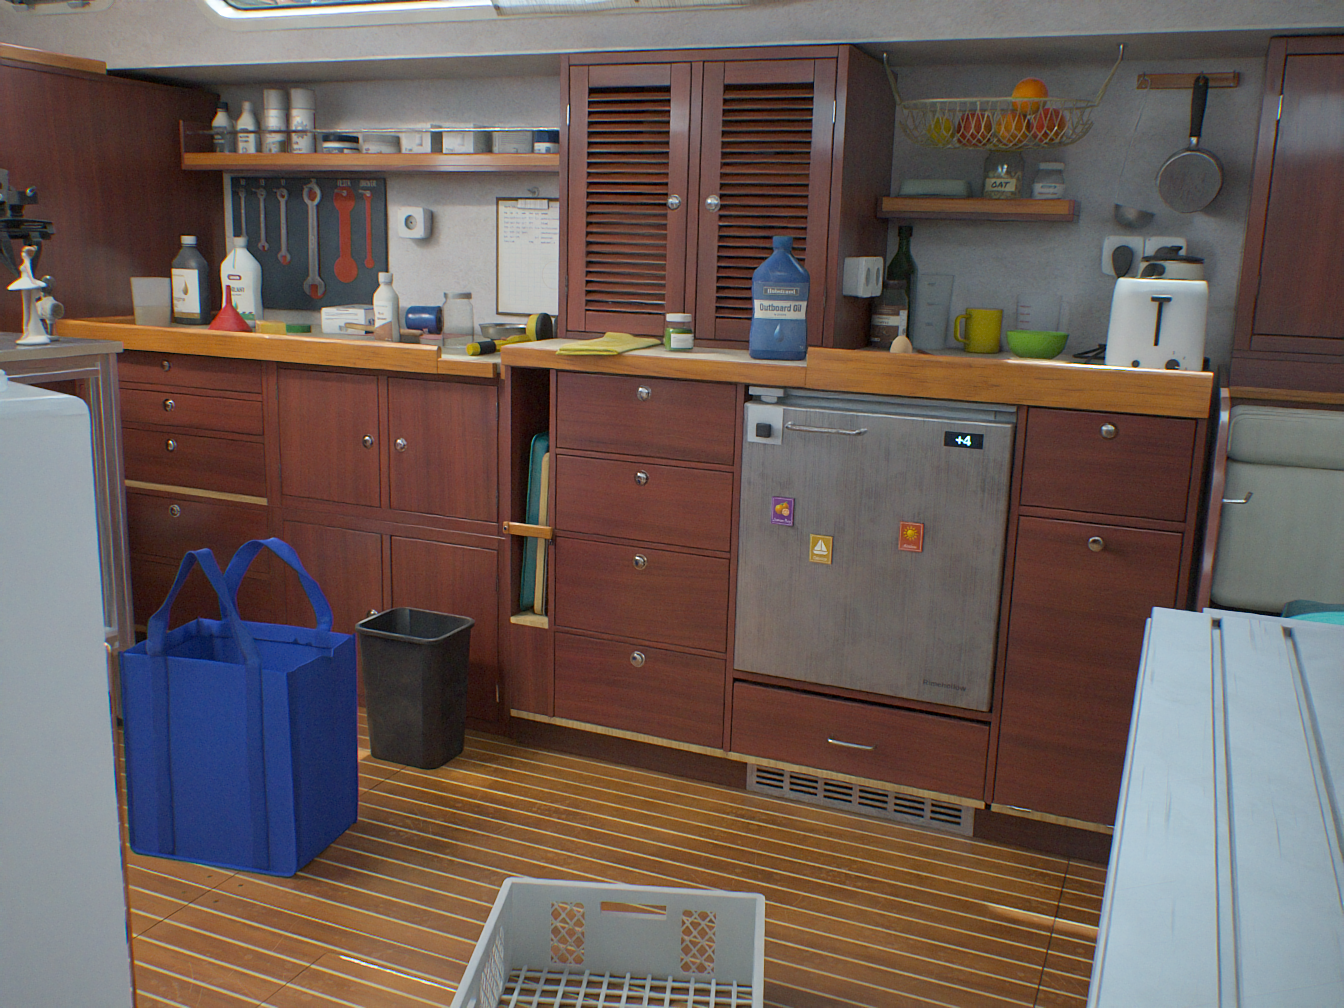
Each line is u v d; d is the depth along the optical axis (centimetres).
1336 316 227.2
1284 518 228.2
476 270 328.9
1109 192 264.4
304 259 348.2
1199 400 204.1
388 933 201.5
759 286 236.6
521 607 270.4
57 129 303.8
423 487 278.0
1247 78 250.3
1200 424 206.4
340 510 288.4
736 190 254.2
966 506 223.0
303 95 326.8
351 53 291.6
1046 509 218.9
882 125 269.0
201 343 290.8
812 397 235.6
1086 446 214.3
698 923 207.2
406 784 256.3
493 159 300.8
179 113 338.6
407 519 281.3
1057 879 225.3
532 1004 182.8
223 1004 181.7
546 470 261.1
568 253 271.5
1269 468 228.9
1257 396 233.4
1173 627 113.2
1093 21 227.7
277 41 297.1
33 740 119.5
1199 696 95.5
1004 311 277.4
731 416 239.2
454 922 205.3
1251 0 216.0
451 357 267.7
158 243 336.8
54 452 116.7
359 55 291.2
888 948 201.5
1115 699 220.2
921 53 257.2
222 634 236.6
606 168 264.7
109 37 315.1
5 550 114.8
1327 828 76.6
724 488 242.5
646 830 239.4
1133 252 260.8
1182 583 212.1
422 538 280.6
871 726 239.5
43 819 121.5
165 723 217.8
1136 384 207.5
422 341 305.6
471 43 278.2
